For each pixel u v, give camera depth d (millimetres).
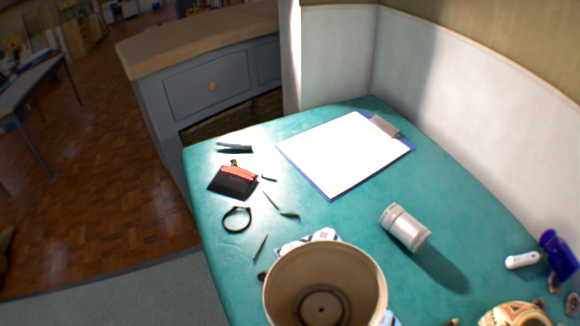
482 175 598
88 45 4838
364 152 656
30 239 1117
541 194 424
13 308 722
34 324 710
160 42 934
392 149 663
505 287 355
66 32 4003
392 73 821
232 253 462
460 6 491
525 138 444
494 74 477
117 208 1395
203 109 1084
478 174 611
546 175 404
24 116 2479
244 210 537
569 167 340
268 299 315
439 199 539
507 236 441
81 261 1084
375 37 827
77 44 4348
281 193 570
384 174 604
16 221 1203
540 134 401
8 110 1044
